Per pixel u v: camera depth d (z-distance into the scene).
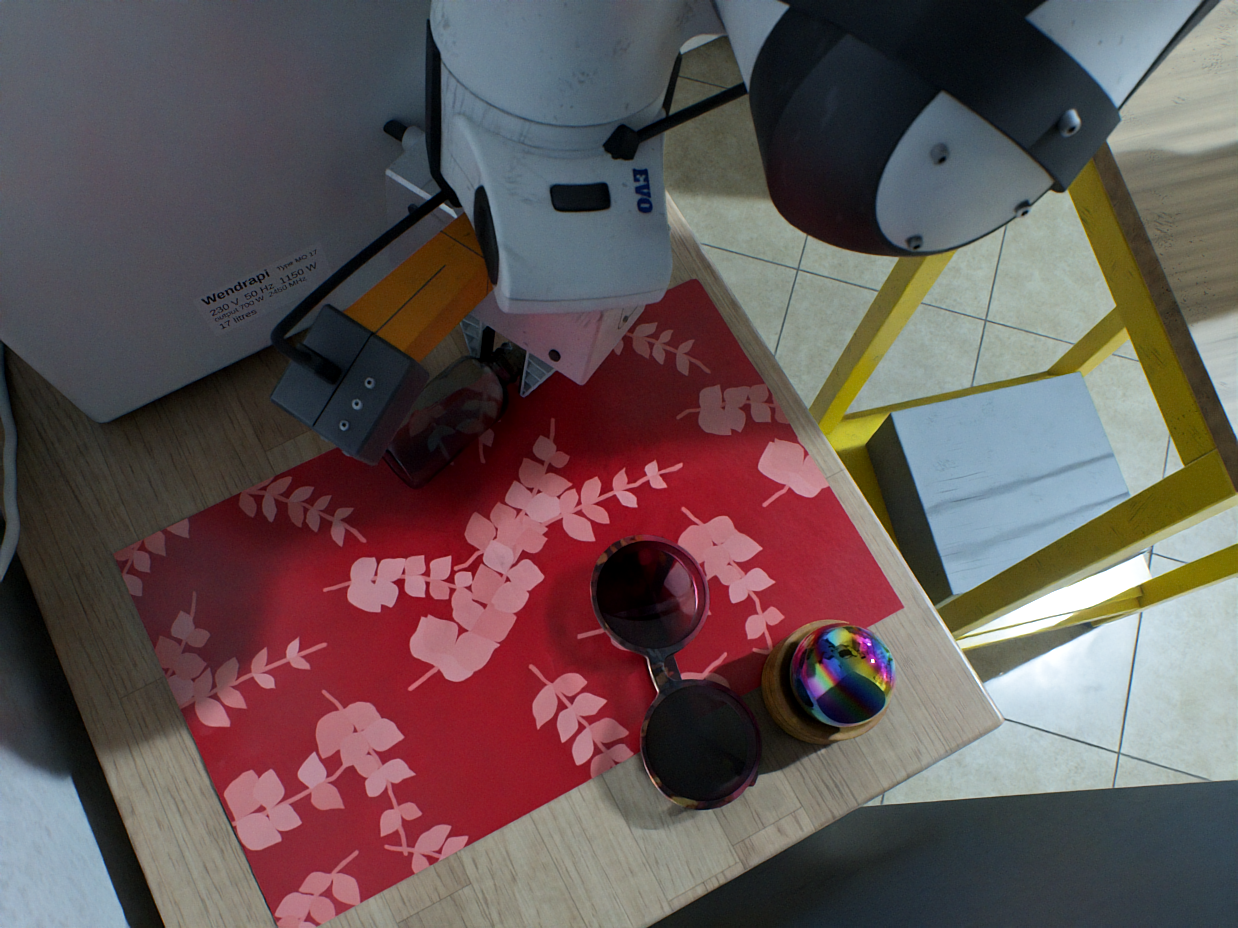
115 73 0.306
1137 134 0.600
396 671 0.452
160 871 0.432
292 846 0.433
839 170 0.230
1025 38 0.197
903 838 0.505
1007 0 0.195
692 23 0.288
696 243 0.510
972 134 0.214
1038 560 0.776
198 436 0.485
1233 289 0.573
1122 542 0.666
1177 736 1.293
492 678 0.451
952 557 1.099
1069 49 0.202
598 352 0.389
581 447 0.479
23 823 0.397
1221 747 1.289
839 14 0.207
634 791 0.439
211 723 0.448
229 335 0.455
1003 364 1.435
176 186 0.358
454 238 0.339
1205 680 1.312
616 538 0.468
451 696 0.449
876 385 1.428
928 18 0.197
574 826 0.435
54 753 0.454
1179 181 0.592
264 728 0.446
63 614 0.463
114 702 0.452
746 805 0.437
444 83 0.294
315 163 0.383
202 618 0.461
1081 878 0.298
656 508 0.472
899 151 0.219
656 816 0.436
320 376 0.299
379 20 0.336
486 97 0.283
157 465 0.482
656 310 0.499
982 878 0.355
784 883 0.563
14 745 0.421
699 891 0.428
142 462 0.482
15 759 0.416
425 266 0.330
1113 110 0.220
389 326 0.315
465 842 0.433
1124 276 0.610
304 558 0.467
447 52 0.283
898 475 1.162
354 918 0.426
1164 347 0.589
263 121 0.351
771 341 1.448
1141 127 0.602
